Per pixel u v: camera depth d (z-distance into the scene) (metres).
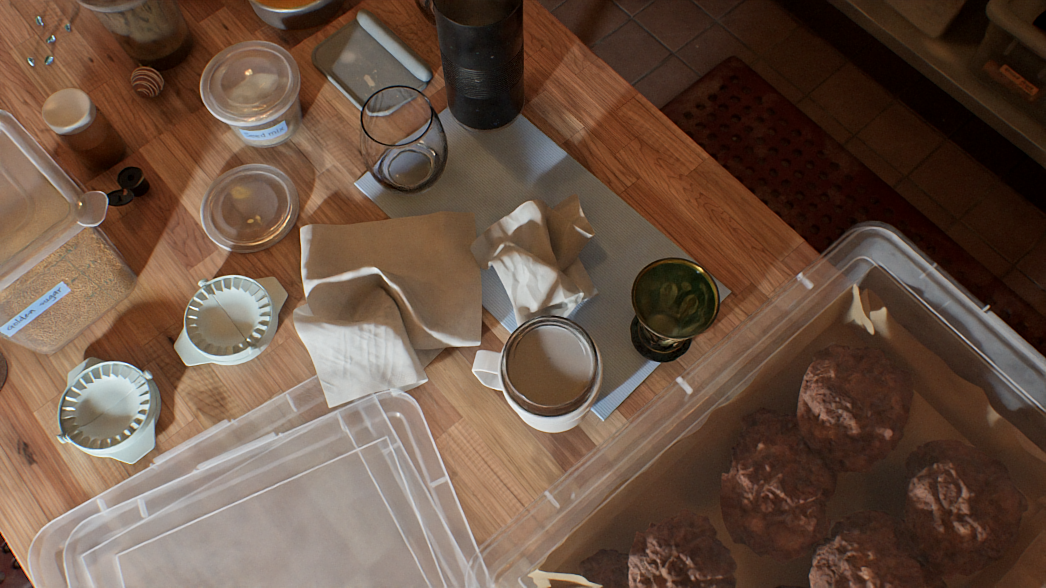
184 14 1.210
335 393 0.961
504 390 0.847
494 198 1.063
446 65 1.012
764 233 1.042
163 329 1.006
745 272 1.023
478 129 1.094
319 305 0.995
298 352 0.993
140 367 0.989
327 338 0.944
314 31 1.195
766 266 1.025
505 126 1.099
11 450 0.954
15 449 0.954
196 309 0.994
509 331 0.998
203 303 0.998
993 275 1.994
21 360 0.994
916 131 2.154
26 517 0.926
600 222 1.048
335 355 0.955
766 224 1.047
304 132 1.108
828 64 2.238
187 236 1.053
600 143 1.095
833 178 2.091
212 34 1.196
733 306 1.006
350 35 1.160
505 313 1.004
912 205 2.075
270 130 1.061
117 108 1.151
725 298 1.010
